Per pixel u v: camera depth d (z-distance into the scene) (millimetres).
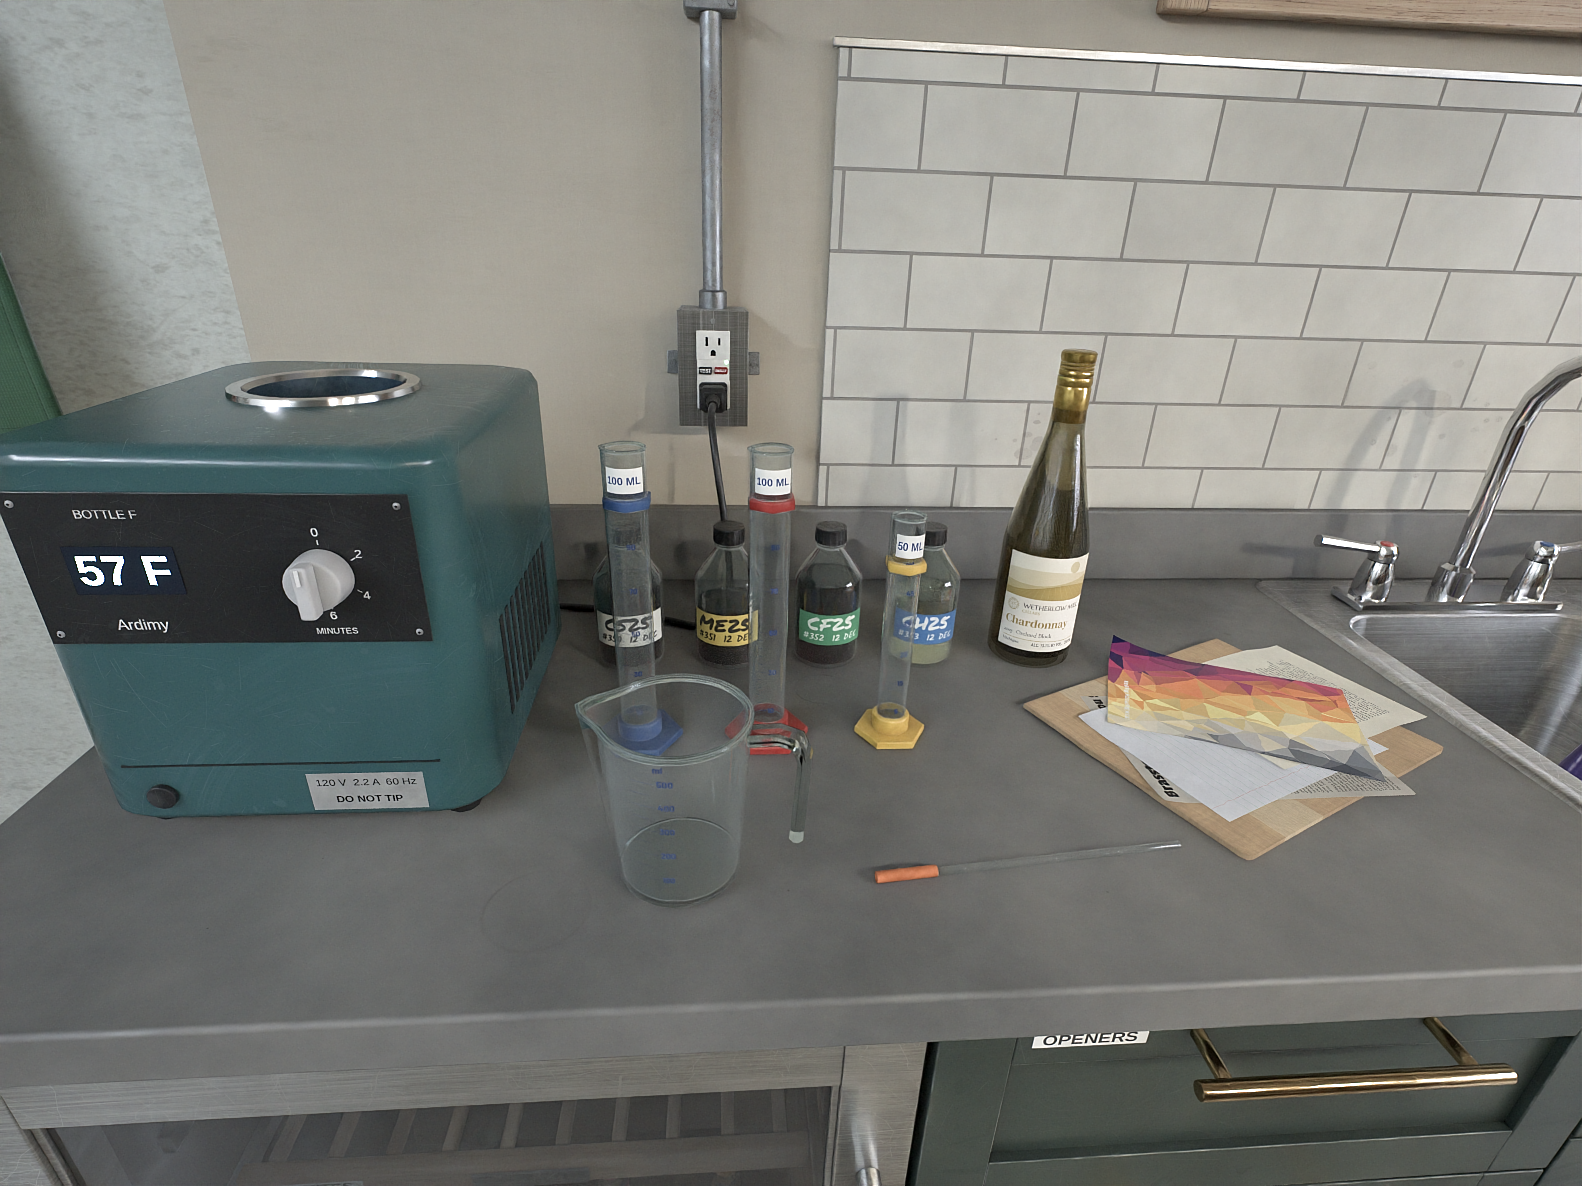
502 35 738
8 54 717
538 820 576
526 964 466
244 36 724
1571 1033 548
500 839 557
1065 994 462
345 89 747
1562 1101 582
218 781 533
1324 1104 575
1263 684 767
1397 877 551
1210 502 982
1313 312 893
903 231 826
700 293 819
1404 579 1036
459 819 574
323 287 816
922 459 931
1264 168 826
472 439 517
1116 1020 475
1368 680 796
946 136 792
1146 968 477
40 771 1031
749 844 560
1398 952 493
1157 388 916
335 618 488
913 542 602
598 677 755
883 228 823
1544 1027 543
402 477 458
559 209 802
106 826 556
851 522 945
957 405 907
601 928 491
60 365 829
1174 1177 587
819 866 543
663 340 863
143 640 485
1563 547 942
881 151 793
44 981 446
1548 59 811
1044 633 775
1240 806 606
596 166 789
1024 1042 508
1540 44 805
